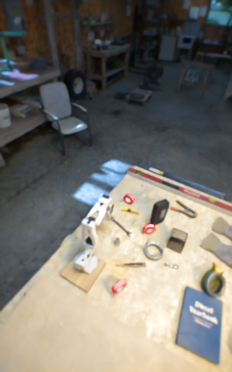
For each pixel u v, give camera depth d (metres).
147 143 3.621
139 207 1.240
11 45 3.520
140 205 1.252
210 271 0.910
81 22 4.816
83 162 3.139
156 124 4.179
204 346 0.733
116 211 1.210
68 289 0.881
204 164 3.223
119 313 0.821
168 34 7.801
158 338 0.766
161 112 4.628
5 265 1.918
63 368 0.686
